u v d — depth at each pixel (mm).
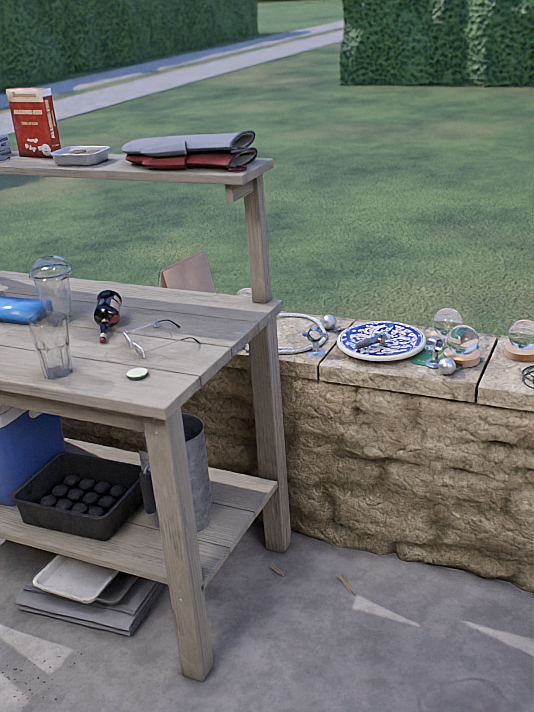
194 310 2007
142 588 2155
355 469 2213
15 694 1932
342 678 1907
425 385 1982
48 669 1996
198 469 1966
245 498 2143
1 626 2143
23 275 2347
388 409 2056
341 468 2224
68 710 1879
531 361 2022
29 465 2189
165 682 1934
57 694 1923
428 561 2219
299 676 1921
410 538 2209
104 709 1874
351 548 2324
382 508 2214
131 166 1904
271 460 2193
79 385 1673
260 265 1973
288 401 2186
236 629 2073
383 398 2048
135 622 2077
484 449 2024
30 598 2164
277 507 2257
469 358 2010
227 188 1796
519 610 2067
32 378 1719
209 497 2036
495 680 1872
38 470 2228
